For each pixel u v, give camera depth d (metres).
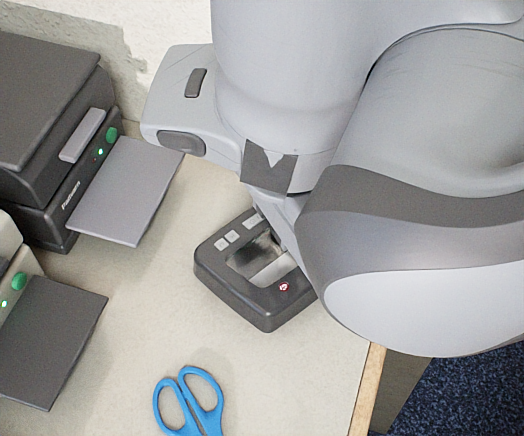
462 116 0.219
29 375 0.467
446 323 0.214
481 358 1.303
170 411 0.494
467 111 0.220
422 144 0.216
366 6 0.234
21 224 0.541
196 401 0.498
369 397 0.501
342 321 0.248
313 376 0.510
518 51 0.230
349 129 0.253
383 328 0.230
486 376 1.281
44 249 0.571
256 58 0.262
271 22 0.241
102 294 0.552
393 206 0.205
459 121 0.218
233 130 0.330
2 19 0.611
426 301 0.209
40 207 0.505
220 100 0.328
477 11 0.233
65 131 0.512
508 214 0.177
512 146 0.216
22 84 0.513
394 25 0.249
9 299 0.492
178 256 0.575
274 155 0.328
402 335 0.228
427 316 0.214
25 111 0.496
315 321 0.538
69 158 0.505
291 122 0.303
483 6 0.232
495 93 0.222
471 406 1.246
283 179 0.349
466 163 0.204
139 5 0.540
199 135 0.348
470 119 0.218
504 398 1.256
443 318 0.212
